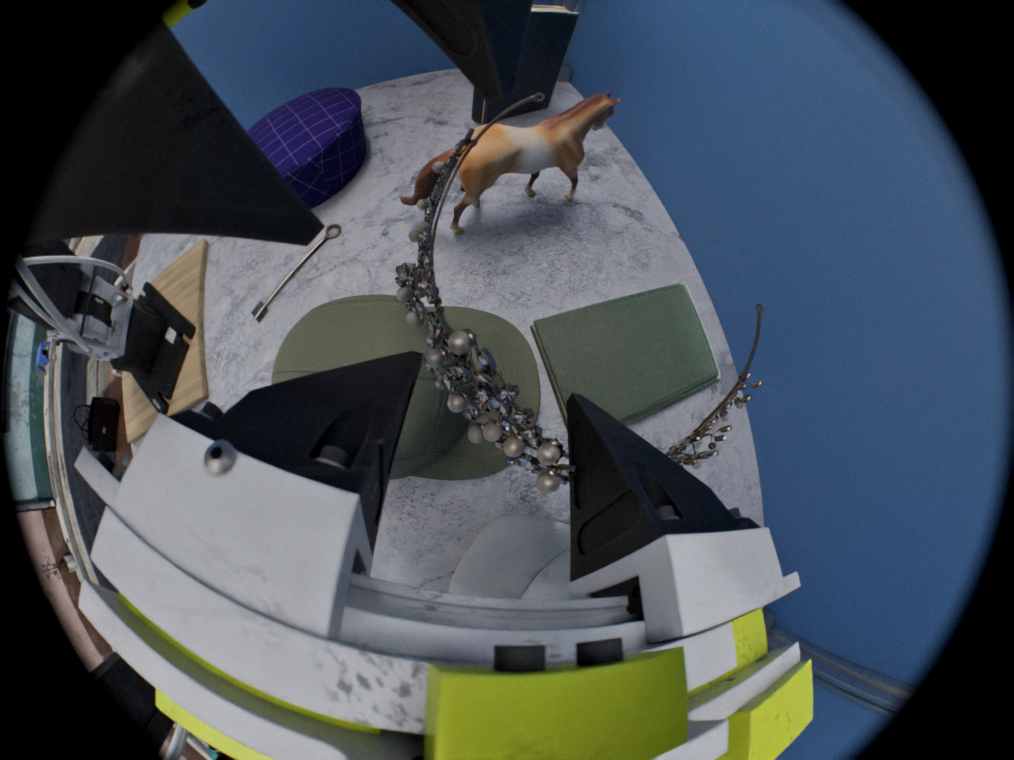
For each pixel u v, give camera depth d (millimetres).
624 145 380
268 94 241
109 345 143
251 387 270
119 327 150
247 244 284
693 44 157
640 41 213
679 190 332
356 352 201
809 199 164
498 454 296
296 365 199
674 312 328
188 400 238
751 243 263
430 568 278
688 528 54
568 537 283
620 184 368
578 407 101
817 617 202
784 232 213
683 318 329
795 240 204
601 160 370
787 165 167
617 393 305
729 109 187
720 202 279
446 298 313
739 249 284
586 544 74
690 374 322
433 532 283
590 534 74
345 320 208
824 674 120
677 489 68
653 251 359
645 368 313
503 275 324
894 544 106
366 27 209
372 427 55
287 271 290
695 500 65
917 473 93
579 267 339
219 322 269
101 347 116
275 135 213
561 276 334
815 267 192
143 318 183
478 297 318
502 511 296
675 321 327
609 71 302
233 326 272
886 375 135
